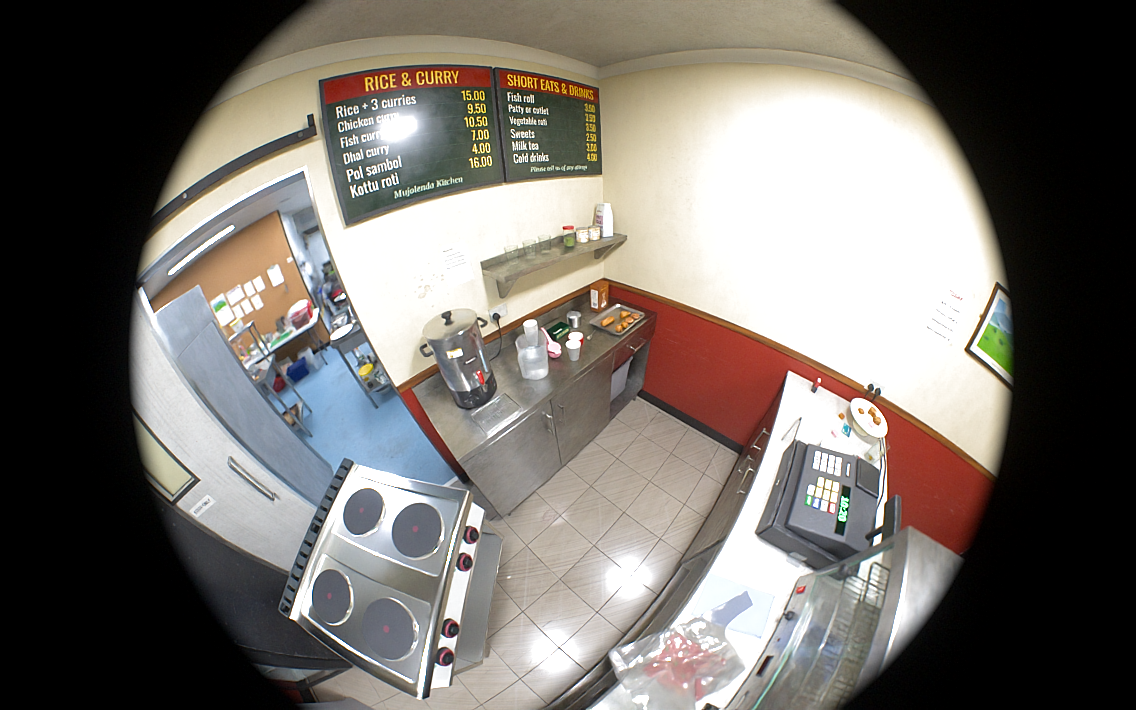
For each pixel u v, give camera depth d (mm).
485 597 1044
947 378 454
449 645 540
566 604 1116
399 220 851
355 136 541
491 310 1381
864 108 340
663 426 2096
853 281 783
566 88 989
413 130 679
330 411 2336
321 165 522
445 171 861
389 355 1056
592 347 1506
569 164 1271
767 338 1275
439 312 1171
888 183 445
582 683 671
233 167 250
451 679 449
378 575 587
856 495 481
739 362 1492
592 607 1095
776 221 957
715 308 1456
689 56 705
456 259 1120
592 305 1823
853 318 847
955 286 332
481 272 1250
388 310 977
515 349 1534
